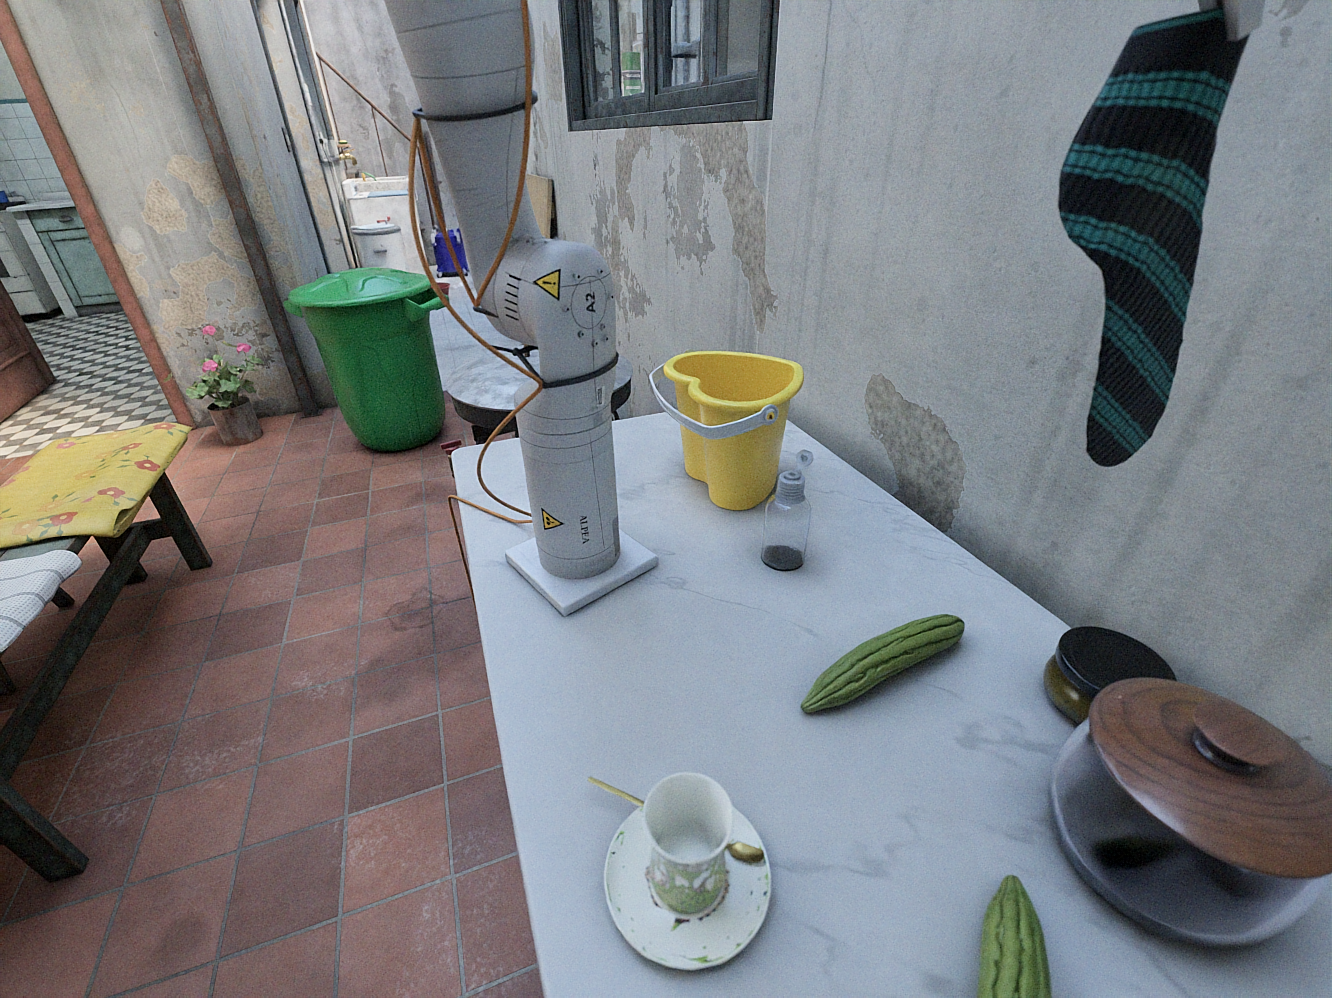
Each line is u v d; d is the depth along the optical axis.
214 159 2.296
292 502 2.217
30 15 1.962
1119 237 0.319
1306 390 0.391
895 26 0.649
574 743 0.468
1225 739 0.314
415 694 1.441
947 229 0.645
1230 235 0.412
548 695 0.509
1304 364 0.389
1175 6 0.411
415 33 0.357
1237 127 0.394
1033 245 0.556
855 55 0.715
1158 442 0.488
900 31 0.644
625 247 1.695
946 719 0.481
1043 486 0.601
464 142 0.410
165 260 2.456
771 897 0.370
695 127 1.144
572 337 0.482
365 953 0.972
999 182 0.574
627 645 0.558
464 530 0.727
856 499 0.773
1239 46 0.277
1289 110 0.367
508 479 0.831
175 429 1.739
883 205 0.727
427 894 1.052
